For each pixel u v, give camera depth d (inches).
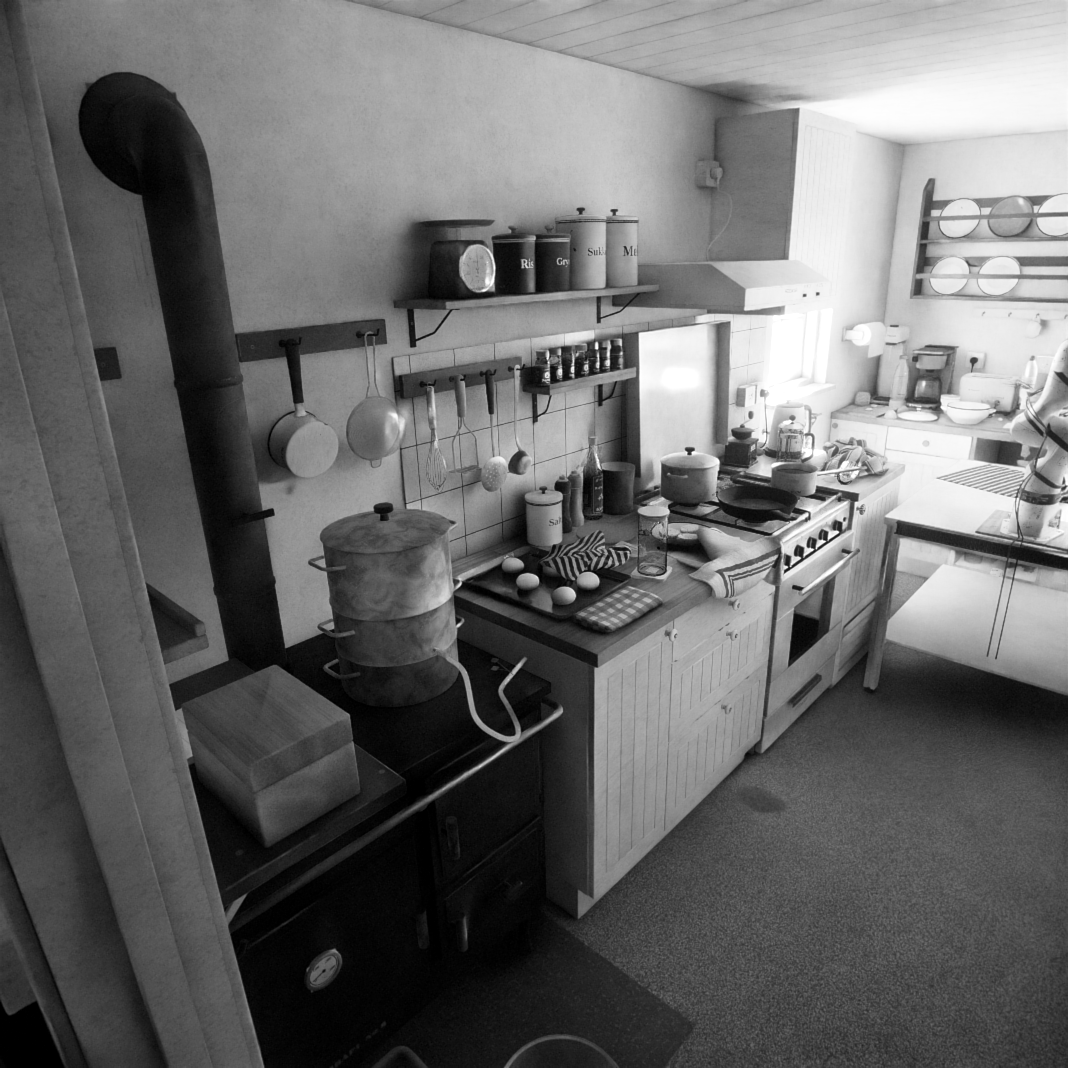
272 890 46.86
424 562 56.74
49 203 14.80
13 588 15.55
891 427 149.15
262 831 26.05
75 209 50.73
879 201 151.90
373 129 65.93
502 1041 64.85
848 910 76.87
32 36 46.67
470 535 85.73
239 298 60.59
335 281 66.59
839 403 159.00
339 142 63.86
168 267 50.44
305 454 64.23
